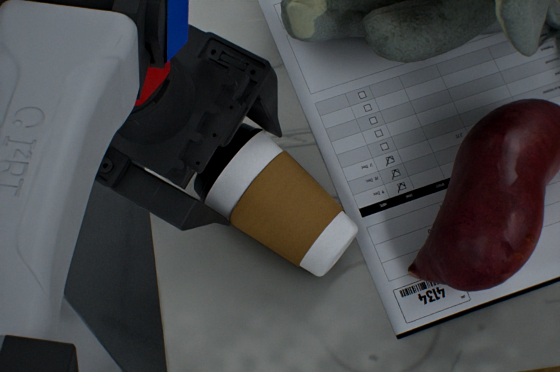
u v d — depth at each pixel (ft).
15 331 1.484
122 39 1.829
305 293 2.772
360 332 2.739
